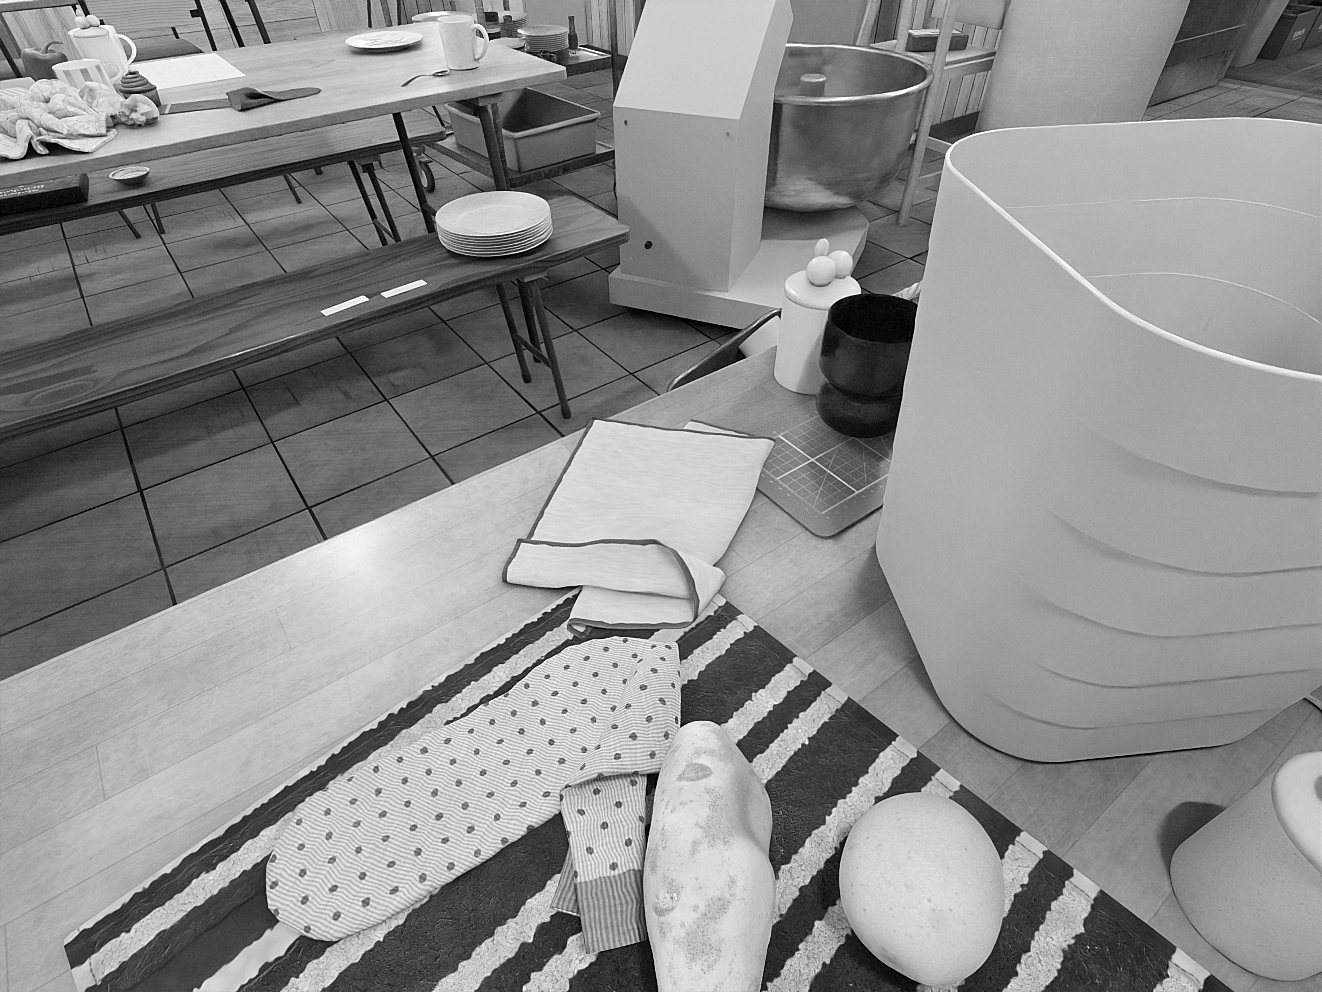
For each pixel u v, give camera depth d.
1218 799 0.382
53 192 1.761
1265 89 4.072
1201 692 0.341
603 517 0.541
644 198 2.009
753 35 1.793
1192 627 0.290
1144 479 0.248
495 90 1.528
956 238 0.330
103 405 1.175
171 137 1.266
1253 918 0.307
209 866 0.360
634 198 2.021
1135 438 0.242
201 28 4.063
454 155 2.777
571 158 2.700
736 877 0.294
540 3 4.466
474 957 0.329
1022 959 0.326
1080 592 0.295
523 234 1.493
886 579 0.497
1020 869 0.354
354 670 0.449
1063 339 0.259
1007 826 0.369
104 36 1.506
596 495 0.563
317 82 1.539
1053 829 0.372
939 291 0.354
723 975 0.273
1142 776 0.392
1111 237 0.414
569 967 0.326
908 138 2.247
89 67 1.435
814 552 0.517
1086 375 0.250
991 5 2.535
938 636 0.411
